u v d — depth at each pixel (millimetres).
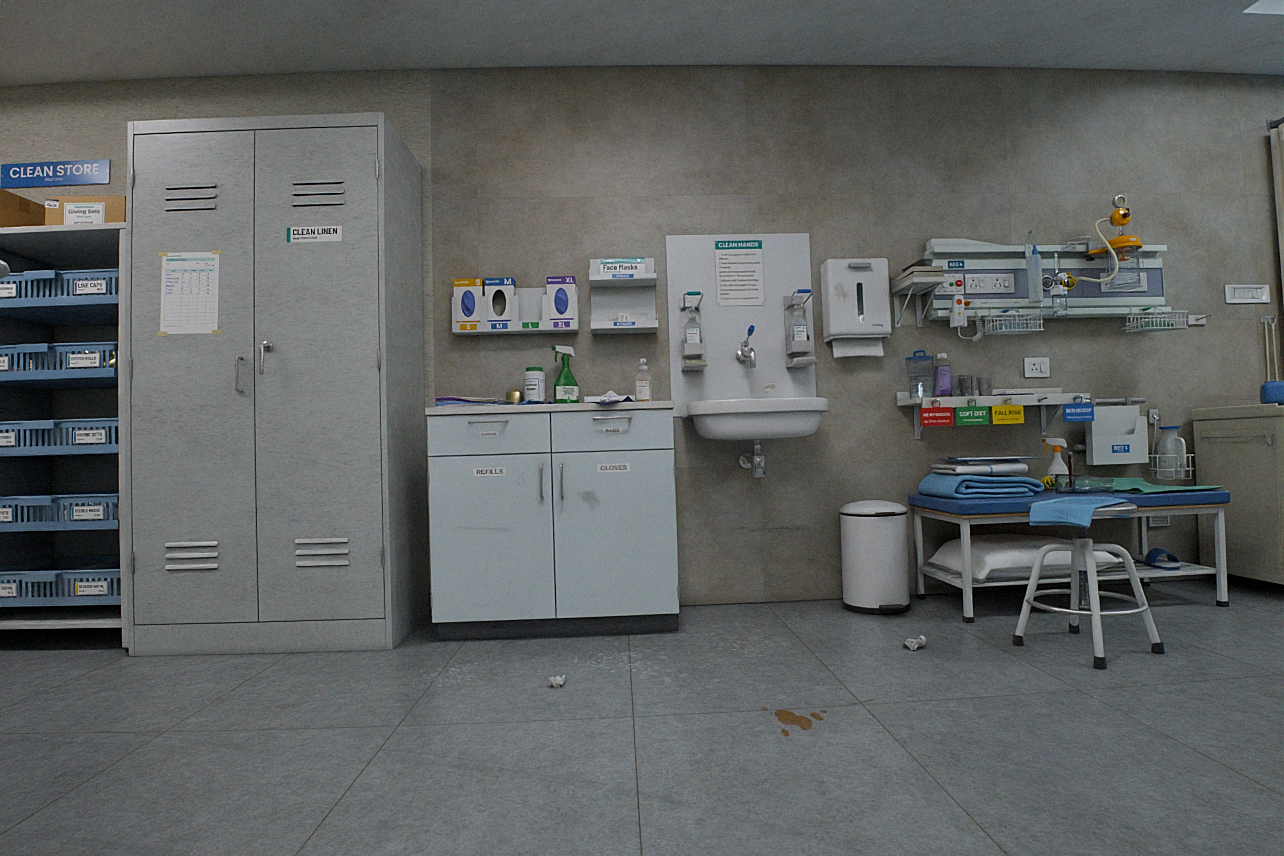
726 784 1377
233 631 2392
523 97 3007
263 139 2457
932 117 3078
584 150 3010
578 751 1553
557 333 2977
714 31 2795
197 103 2950
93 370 2451
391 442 2482
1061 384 3058
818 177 3047
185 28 2612
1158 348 3082
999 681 1895
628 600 2490
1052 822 1179
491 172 2990
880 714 1703
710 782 1387
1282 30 2793
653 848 1159
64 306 2503
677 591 2498
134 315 2417
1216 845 1076
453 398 2527
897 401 3010
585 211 3000
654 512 2505
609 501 2500
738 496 2982
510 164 2995
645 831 1213
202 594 2392
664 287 3002
